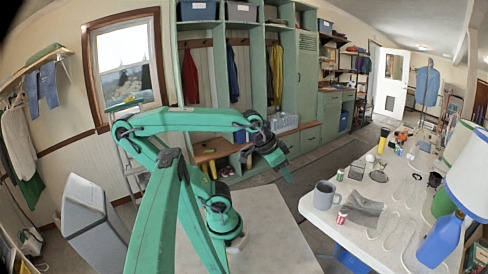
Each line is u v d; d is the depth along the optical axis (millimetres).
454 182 263
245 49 1863
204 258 303
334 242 1253
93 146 1258
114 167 1470
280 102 2369
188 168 488
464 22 844
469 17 559
